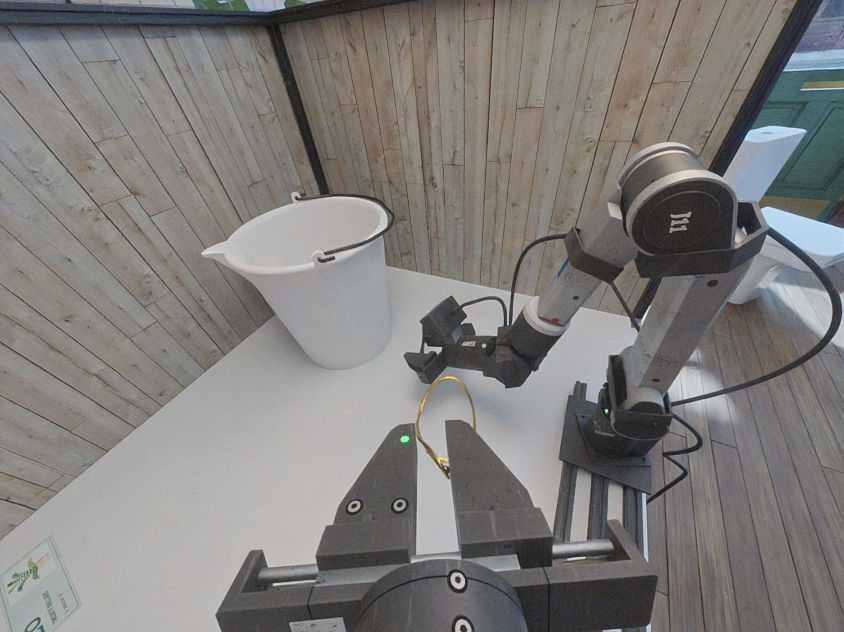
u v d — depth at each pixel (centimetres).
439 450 52.6
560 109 53.1
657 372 33.5
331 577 10.7
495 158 63.0
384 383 64.1
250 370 69.9
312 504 47.8
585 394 56.2
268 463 53.3
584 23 45.2
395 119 66.9
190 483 51.8
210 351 70.6
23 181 41.4
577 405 54.0
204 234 63.4
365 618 8.9
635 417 36.4
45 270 45.0
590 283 29.4
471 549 10.8
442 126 63.5
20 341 44.5
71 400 51.1
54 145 43.0
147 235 54.9
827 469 107.7
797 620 81.8
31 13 37.9
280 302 52.3
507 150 61.0
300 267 44.9
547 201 64.0
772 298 173.8
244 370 70.0
